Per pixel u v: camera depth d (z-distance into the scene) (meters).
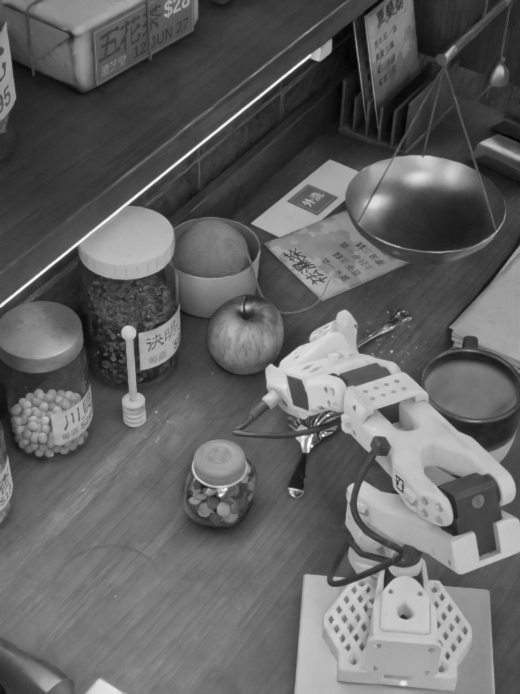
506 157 1.429
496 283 1.255
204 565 1.025
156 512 1.063
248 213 1.364
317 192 1.391
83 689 0.940
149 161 0.782
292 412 0.973
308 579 0.995
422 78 1.488
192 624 0.984
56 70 0.824
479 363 1.094
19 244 0.715
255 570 1.022
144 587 1.008
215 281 1.202
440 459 0.838
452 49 1.046
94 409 1.148
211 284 1.204
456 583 1.018
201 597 1.002
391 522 0.846
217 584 1.012
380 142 1.453
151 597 1.001
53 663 0.956
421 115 1.438
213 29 0.894
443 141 1.472
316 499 1.078
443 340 1.225
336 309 1.254
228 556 1.032
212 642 0.972
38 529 1.047
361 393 0.869
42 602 0.995
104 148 0.785
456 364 1.097
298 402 0.934
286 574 1.020
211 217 1.267
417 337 1.228
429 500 0.788
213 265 1.207
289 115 1.425
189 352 1.205
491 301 1.236
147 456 1.108
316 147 1.457
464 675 0.936
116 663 0.957
